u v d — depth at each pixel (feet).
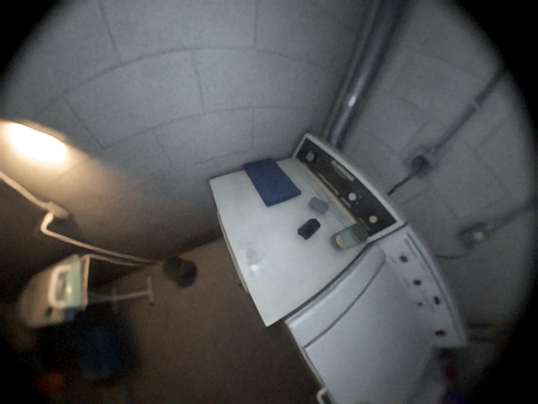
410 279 0.868
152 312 2.560
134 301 2.596
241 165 2.006
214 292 3.242
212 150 1.514
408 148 0.929
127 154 0.923
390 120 0.986
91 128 0.503
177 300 2.940
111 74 0.338
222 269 3.668
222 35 0.507
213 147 1.484
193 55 0.569
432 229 0.854
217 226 3.483
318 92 1.333
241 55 0.712
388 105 0.907
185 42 0.453
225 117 1.220
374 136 1.299
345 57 0.880
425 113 0.561
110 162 0.845
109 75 0.333
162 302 2.811
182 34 0.390
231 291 3.311
